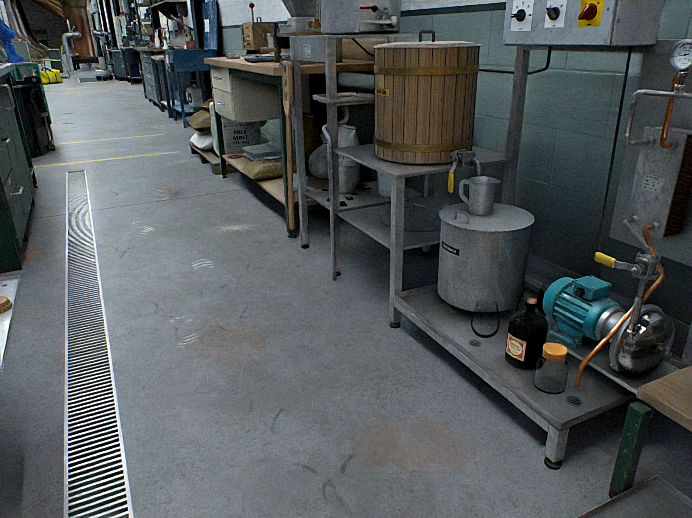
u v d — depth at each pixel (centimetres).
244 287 237.8
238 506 127.3
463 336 171.7
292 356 186.1
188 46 724.4
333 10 218.3
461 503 126.8
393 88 185.1
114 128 664.3
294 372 177.3
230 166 433.9
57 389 171.2
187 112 651.1
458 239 173.1
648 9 135.7
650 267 126.0
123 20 1421.6
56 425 155.3
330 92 214.1
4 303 139.6
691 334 147.9
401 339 195.0
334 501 128.1
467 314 184.9
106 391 169.8
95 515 125.7
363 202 248.0
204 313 216.2
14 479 136.5
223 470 137.9
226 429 152.3
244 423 154.5
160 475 136.8
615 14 132.0
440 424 152.4
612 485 126.5
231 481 134.5
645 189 143.0
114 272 255.9
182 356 187.5
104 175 437.5
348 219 225.8
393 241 189.0
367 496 129.3
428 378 172.7
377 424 152.9
